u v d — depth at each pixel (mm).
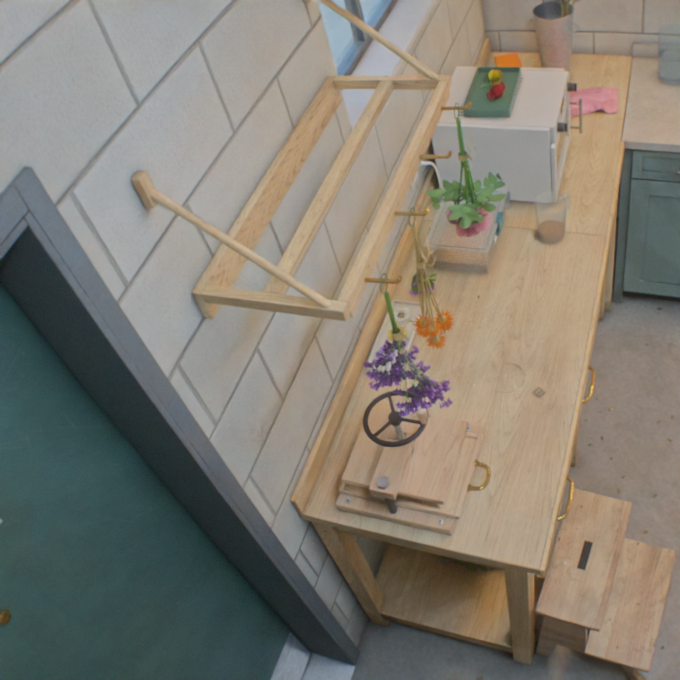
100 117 1016
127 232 1111
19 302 1100
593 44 2812
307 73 1576
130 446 1422
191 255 1277
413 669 2367
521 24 2863
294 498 1784
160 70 1121
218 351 1402
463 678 2308
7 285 1069
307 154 1584
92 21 966
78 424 1275
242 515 1549
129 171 1093
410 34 2118
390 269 2210
